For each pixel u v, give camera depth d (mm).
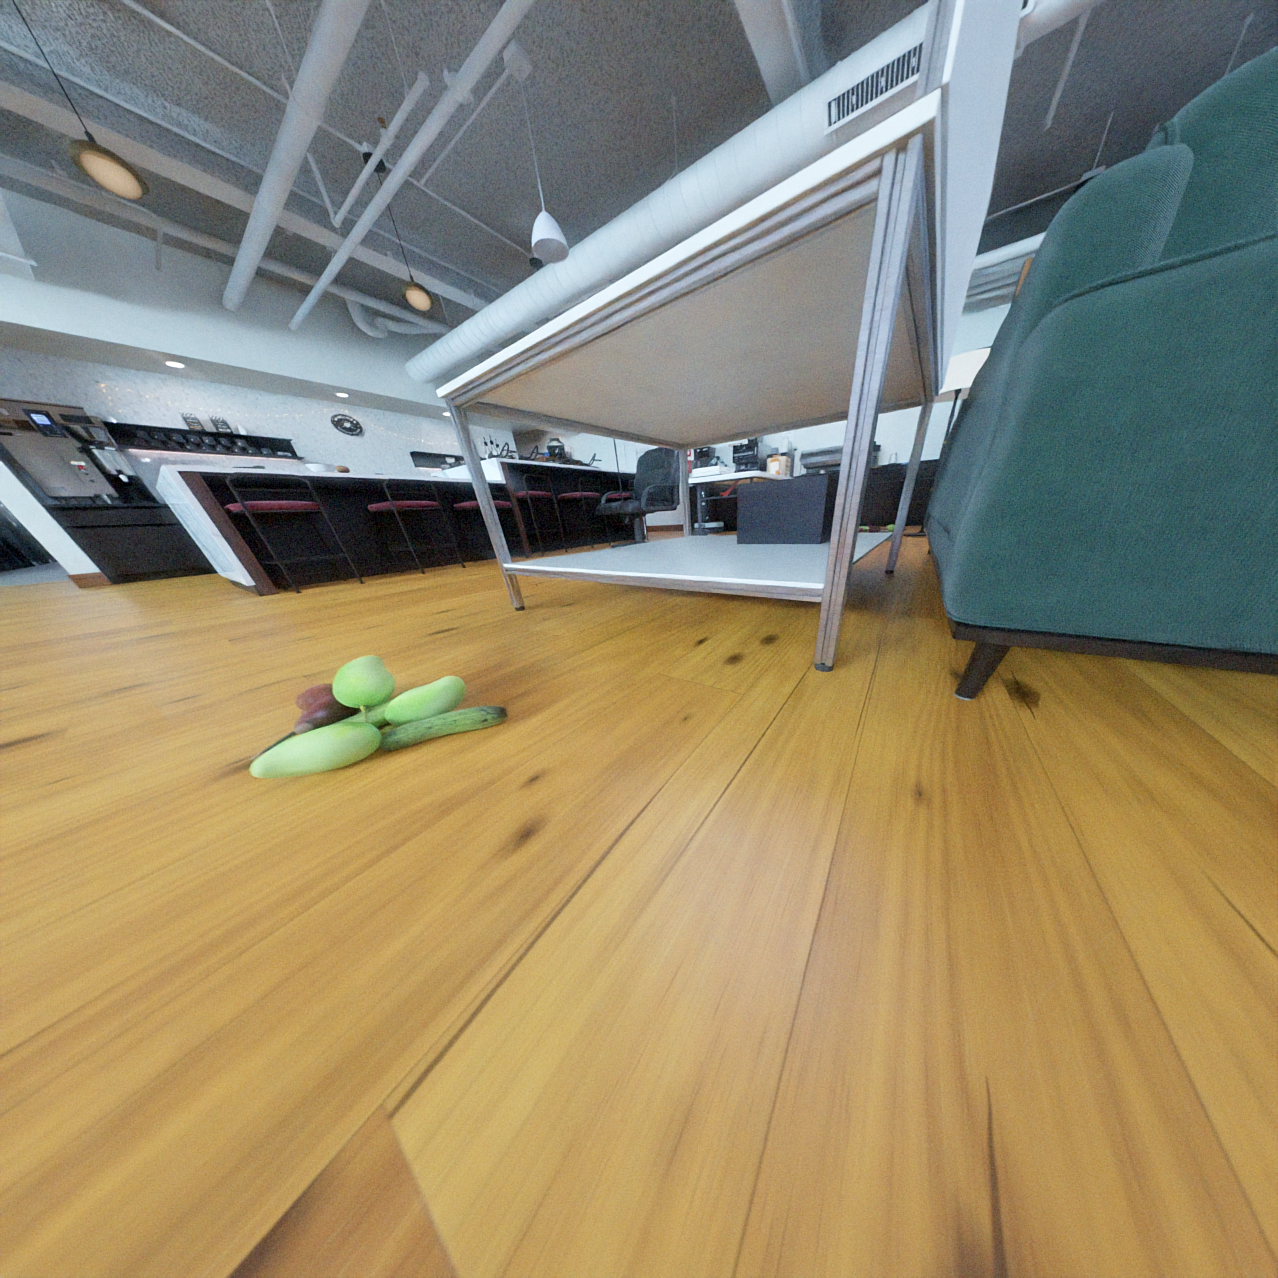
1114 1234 146
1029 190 2891
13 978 257
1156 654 379
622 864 314
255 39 1747
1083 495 343
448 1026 218
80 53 1751
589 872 308
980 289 3077
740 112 2186
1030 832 320
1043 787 368
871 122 1734
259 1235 156
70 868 343
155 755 520
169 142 2017
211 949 268
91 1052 217
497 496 3040
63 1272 151
